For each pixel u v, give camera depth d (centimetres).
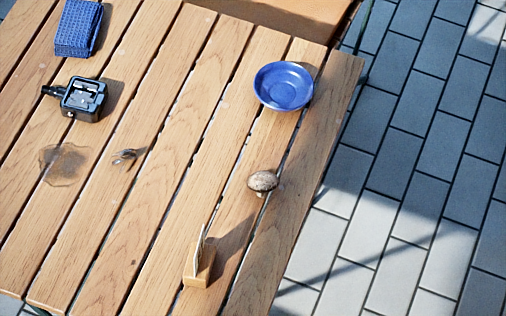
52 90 152.3
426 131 244.4
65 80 156.3
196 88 157.3
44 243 140.5
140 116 153.6
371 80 251.8
